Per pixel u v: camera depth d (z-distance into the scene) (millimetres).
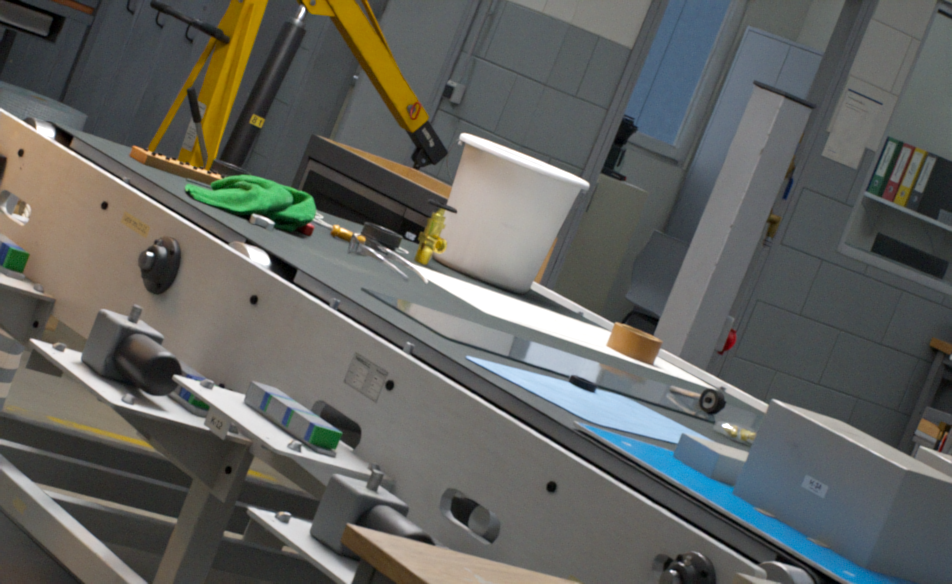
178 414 4439
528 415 4229
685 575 3519
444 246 5777
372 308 4638
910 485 3778
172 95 11822
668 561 4157
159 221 4878
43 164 5290
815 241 11404
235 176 5430
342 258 5264
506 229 5902
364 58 9204
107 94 12301
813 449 3913
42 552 5787
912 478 3776
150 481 5595
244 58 8971
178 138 11860
